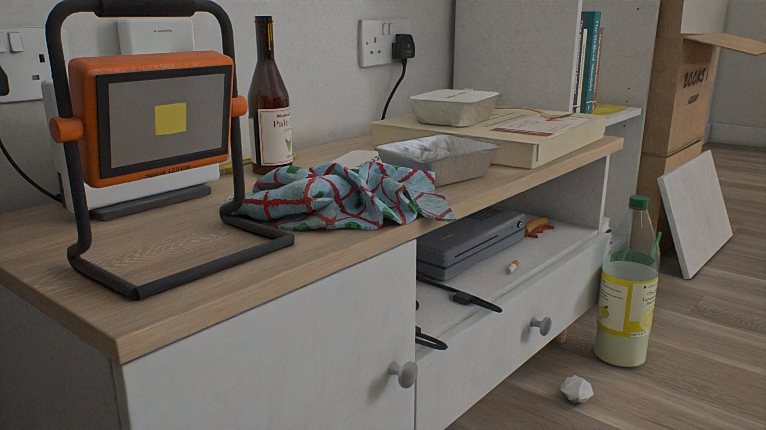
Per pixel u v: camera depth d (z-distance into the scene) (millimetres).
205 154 633
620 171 1676
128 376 483
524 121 1112
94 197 724
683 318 1414
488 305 908
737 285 1581
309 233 684
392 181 749
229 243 656
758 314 1432
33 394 634
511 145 961
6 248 646
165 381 509
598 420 1066
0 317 645
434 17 1357
